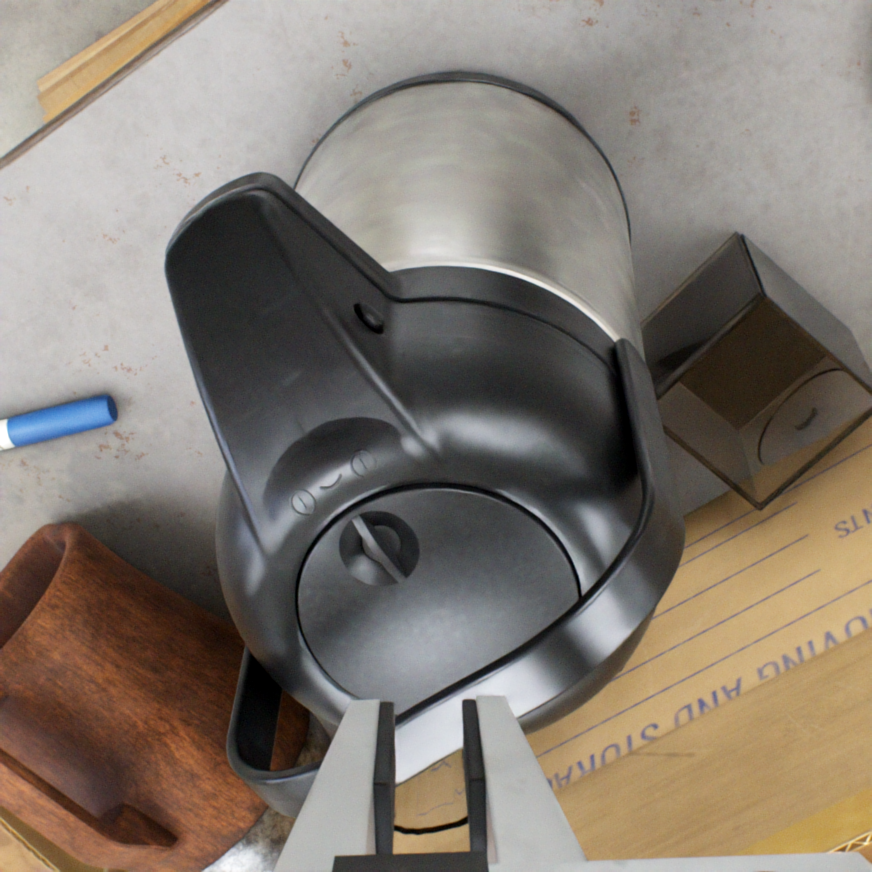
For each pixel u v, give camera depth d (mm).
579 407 467
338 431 457
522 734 204
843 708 619
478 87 692
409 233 549
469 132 639
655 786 655
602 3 702
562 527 461
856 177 736
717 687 693
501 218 564
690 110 723
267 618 480
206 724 761
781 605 711
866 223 747
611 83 718
